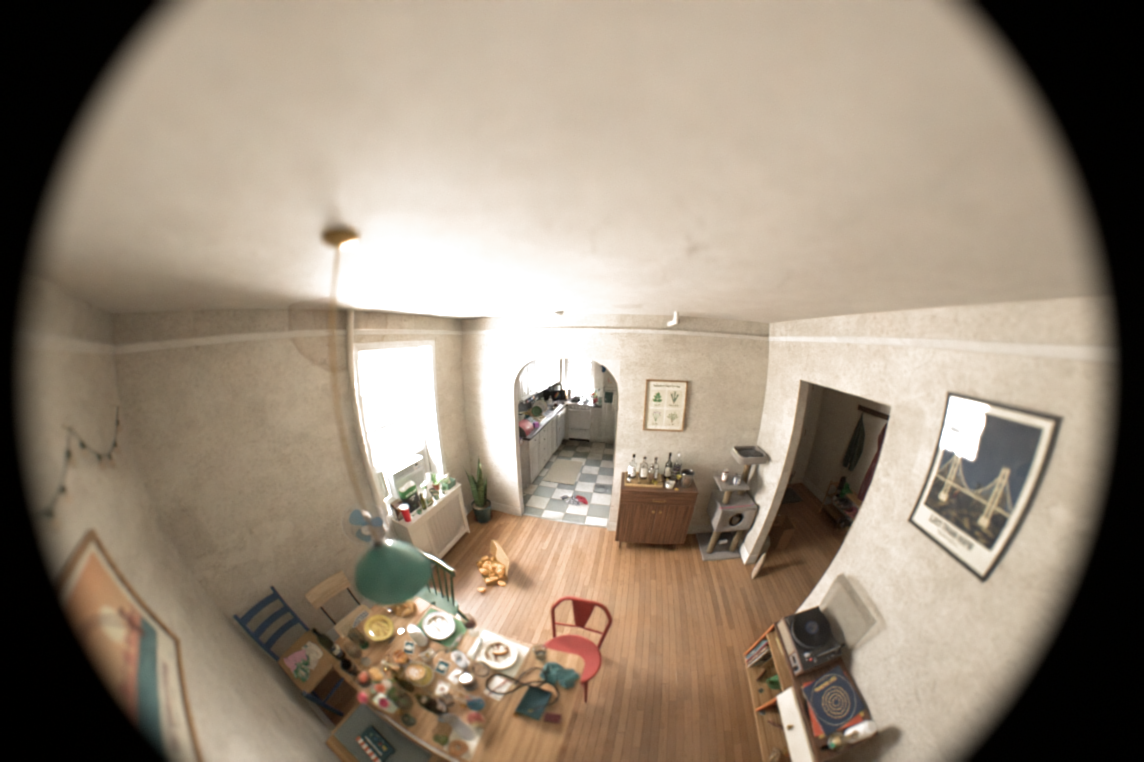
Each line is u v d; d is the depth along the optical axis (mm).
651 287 1222
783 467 1690
